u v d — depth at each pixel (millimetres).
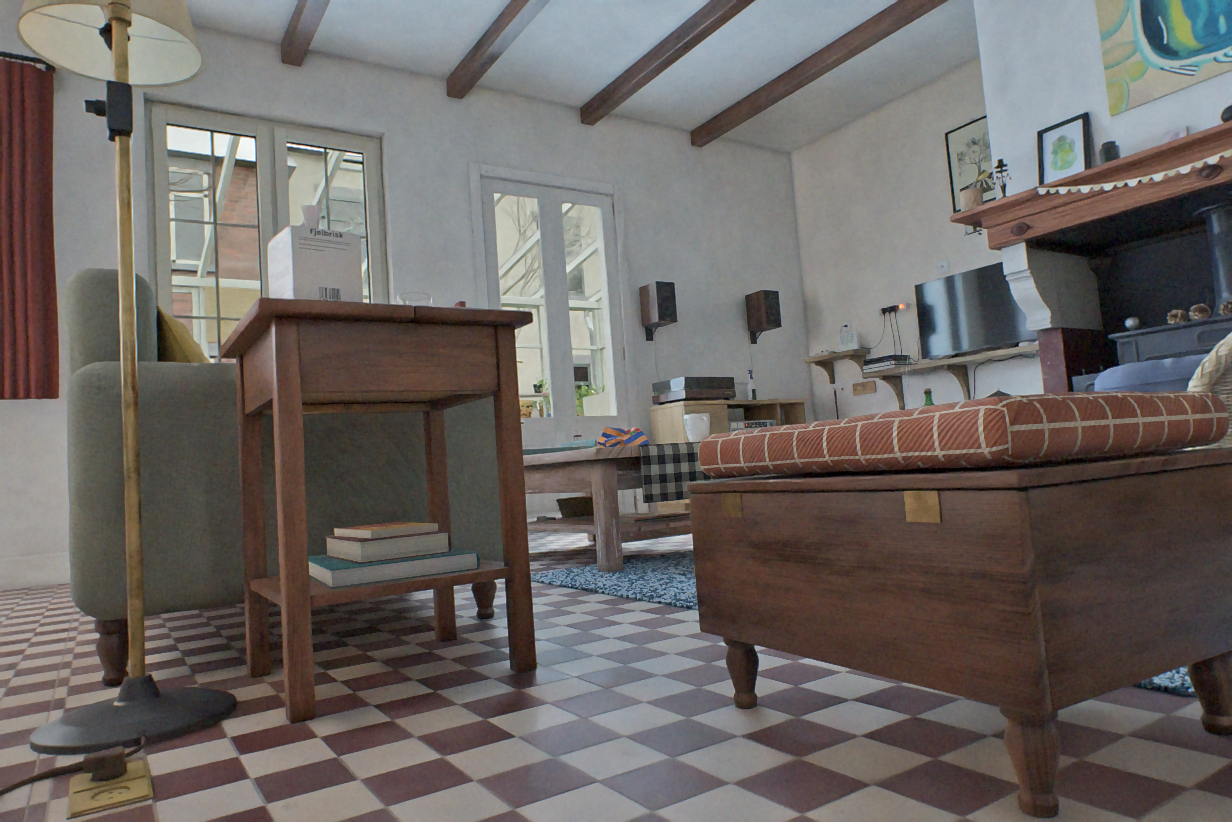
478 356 1373
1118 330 4374
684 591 2027
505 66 4728
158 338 1782
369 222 4545
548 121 5194
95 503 1445
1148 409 798
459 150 4827
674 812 767
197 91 4066
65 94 3753
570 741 990
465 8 4115
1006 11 4156
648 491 2551
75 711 1201
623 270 5376
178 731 1133
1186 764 790
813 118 5781
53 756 1081
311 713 1163
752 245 6074
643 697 1155
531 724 1068
